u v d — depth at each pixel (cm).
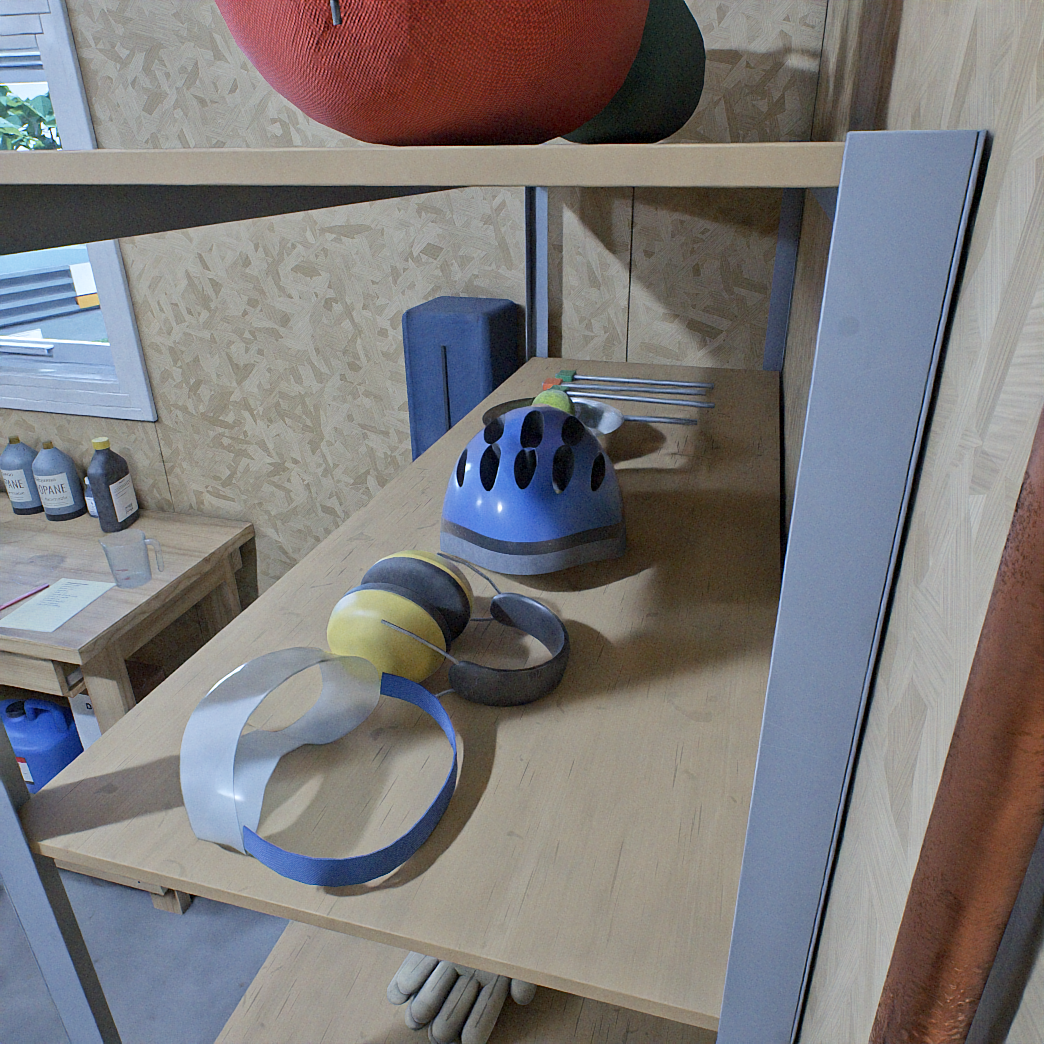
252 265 178.0
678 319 157.7
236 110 164.3
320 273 174.4
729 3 133.9
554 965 42.2
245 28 40.0
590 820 51.3
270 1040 77.9
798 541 27.7
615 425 113.2
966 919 13.0
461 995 79.4
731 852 48.9
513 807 52.3
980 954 13.3
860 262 23.6
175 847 49.6
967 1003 13.9
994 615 11.4
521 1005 80.8
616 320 161.1
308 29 37.5
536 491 74.2
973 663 11.9
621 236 154.1
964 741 12.2
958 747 12.4
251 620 73.3
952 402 22.8
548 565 74.4
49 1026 178.8
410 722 60.1
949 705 19.8
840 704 29.9
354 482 194.9
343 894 46.4
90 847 49.7
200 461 205.2
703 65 113.0
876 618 28.1
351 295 174.5
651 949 43.0
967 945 13.1
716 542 86.7
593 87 49.6
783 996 37.2
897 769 24.5
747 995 37.9
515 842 49.7
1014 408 17.4
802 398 87.0
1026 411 16.7
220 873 47.8
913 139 21.9
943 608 21.4
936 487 23.6
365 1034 78.3
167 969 191.0
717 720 60.0
